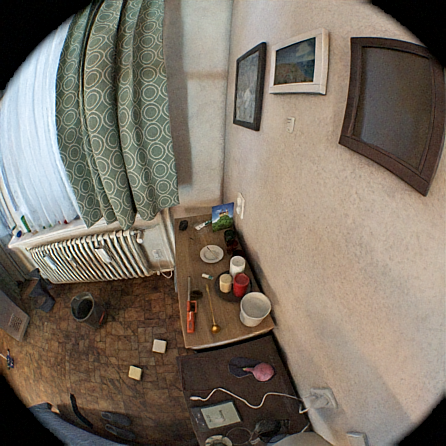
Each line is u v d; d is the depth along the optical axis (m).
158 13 0.168
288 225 0.450
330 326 0.300
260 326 0.561
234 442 0.239
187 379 0.443
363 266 0.221
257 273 0.746
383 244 0.180
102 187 0.566
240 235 0.931
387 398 0.086
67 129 0.371
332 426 0.179
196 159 0.997
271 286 0.611
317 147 0.283
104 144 0.432
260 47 0.292
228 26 0.418
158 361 0.966
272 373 0.433
